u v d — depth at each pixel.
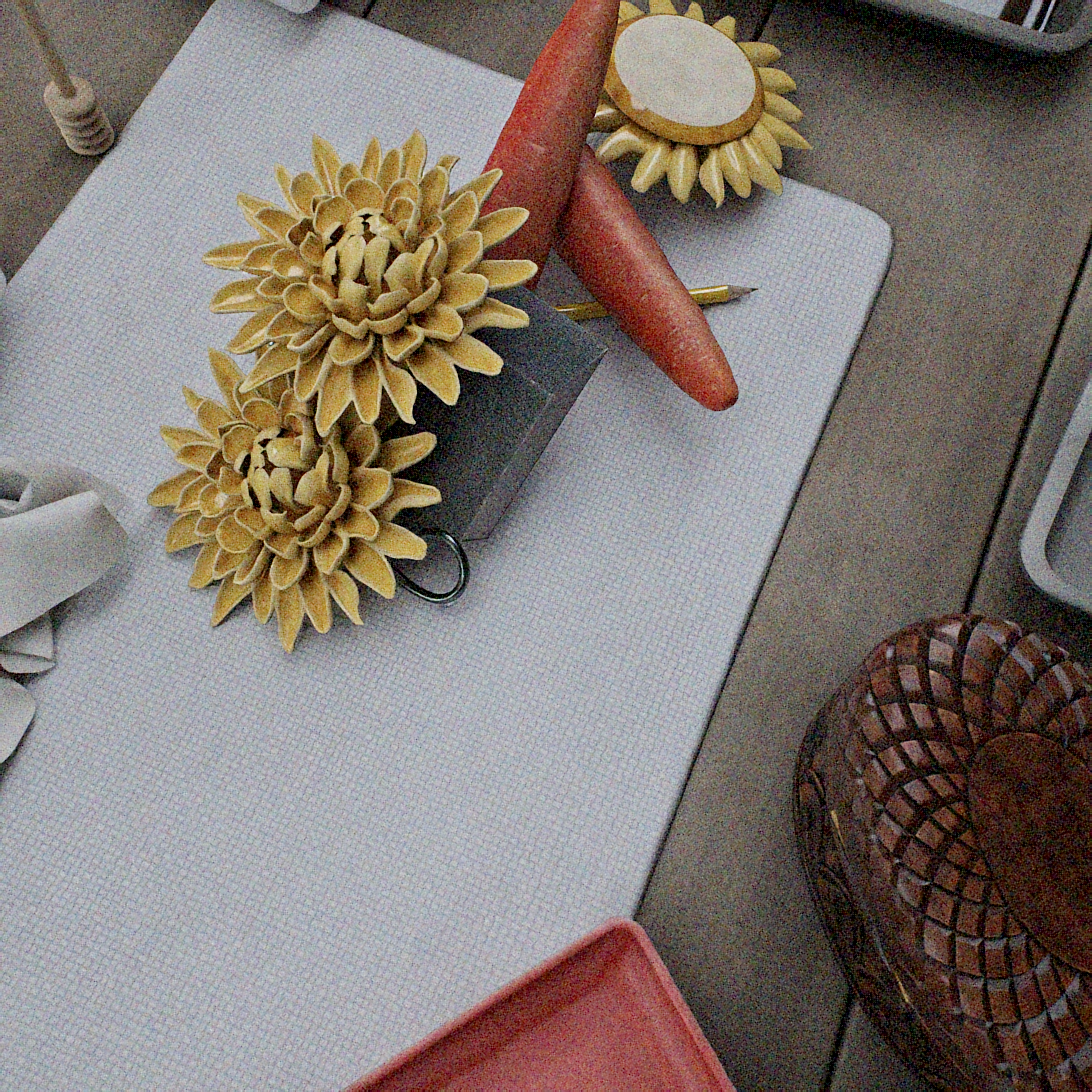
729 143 0.503
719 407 0.448
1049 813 0.334
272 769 0.421
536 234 0.456
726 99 0.505
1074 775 0.339
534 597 0.451
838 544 0.467
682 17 0.524
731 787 0.427
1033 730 0.344
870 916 0.357
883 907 0.339
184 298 0.497
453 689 0.435
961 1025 0.324
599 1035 0.383
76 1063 0.383
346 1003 0.392
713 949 0.406
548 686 0.437
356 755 0.424
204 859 0.408
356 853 0.411
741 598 0.455
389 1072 0.356
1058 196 0.538
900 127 0.551
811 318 0.507
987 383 0.499
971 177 0.541
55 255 0.503
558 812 0.419
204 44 0.551
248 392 0.437
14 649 0.430
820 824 0.387
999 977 0.319
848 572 0.463
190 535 0.449
